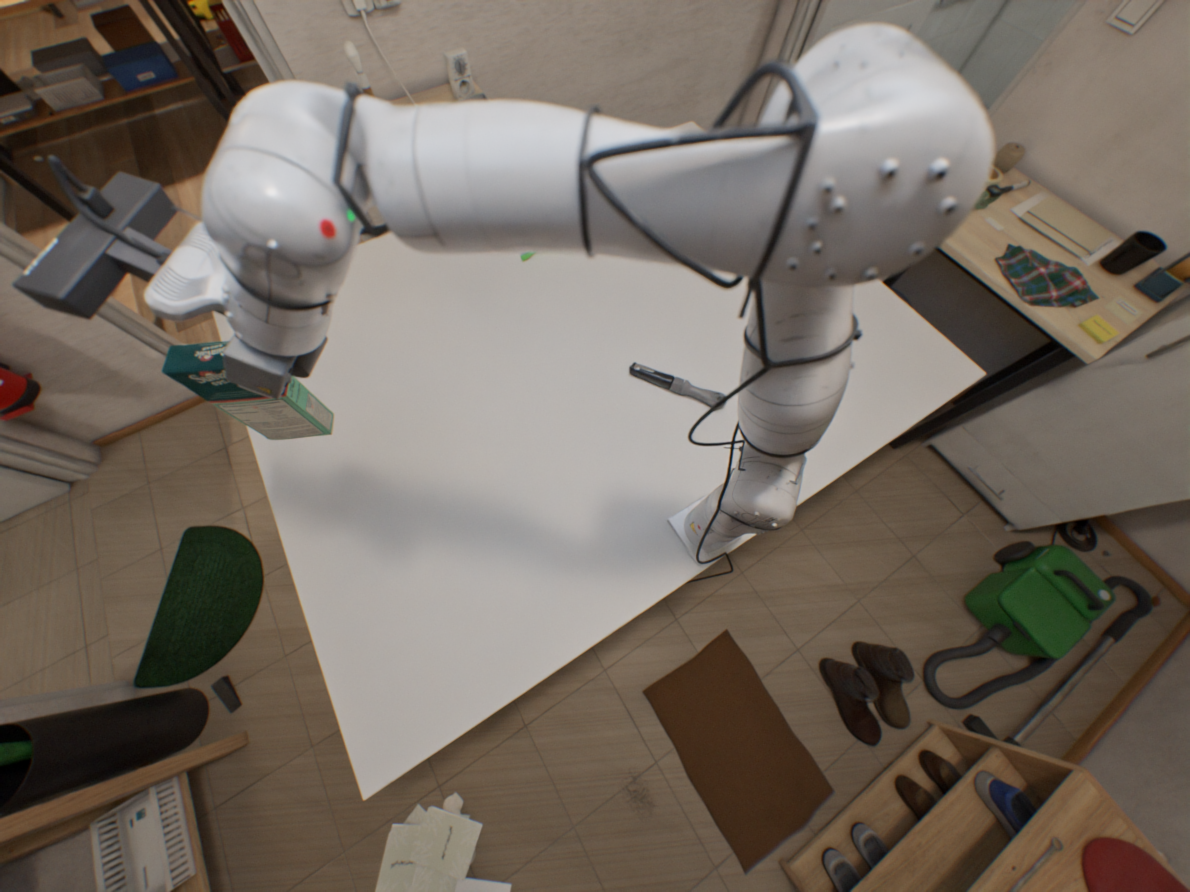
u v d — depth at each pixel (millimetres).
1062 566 1370
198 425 1751
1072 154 1233
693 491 862
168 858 986
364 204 236
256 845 1199
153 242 299
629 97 1723
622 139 170
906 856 1022
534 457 887
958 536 1608
